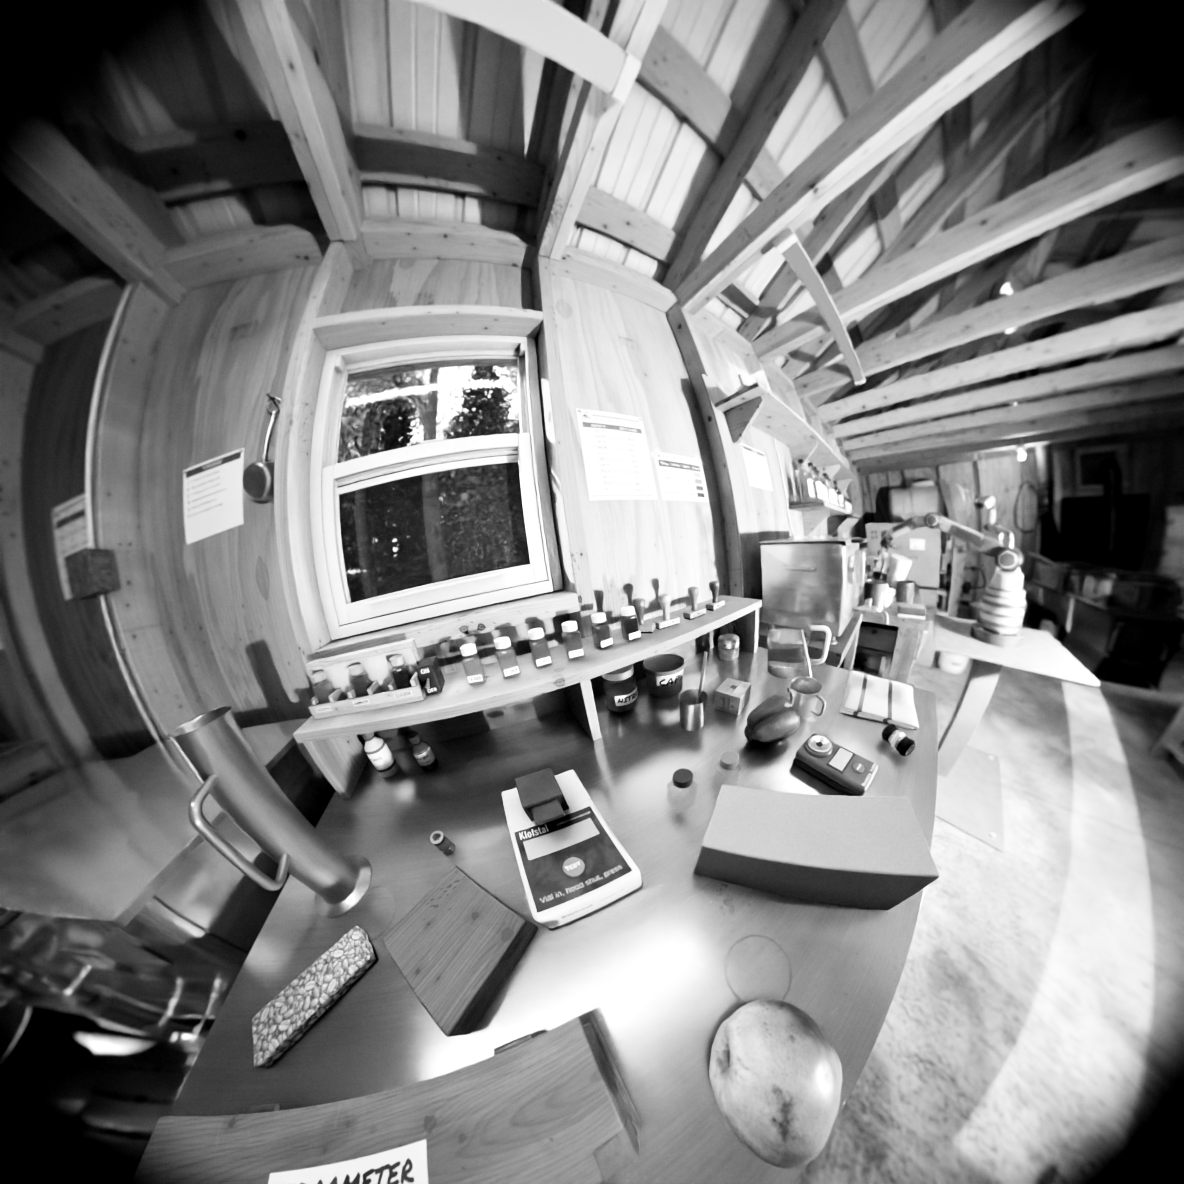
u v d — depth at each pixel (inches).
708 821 8.03
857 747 8.28
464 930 2.91
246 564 8.44
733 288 22.47
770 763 10.25
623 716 18.39
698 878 5.36
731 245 10.93
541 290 14.15
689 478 29.06
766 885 3.90
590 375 21.73
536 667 15.74
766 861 3.84
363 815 7.17
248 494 6.97
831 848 3.20
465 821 8.73
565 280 17.51
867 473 100.59
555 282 17.06
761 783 9.18
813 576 21.53
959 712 13.78
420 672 12.04
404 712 10.25
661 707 18.73
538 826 7.40
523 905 4.72
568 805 8.60
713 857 4.92
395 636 14.08
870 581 25.79
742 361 35.55
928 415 28.26
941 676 32.31
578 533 19.85
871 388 41.24
